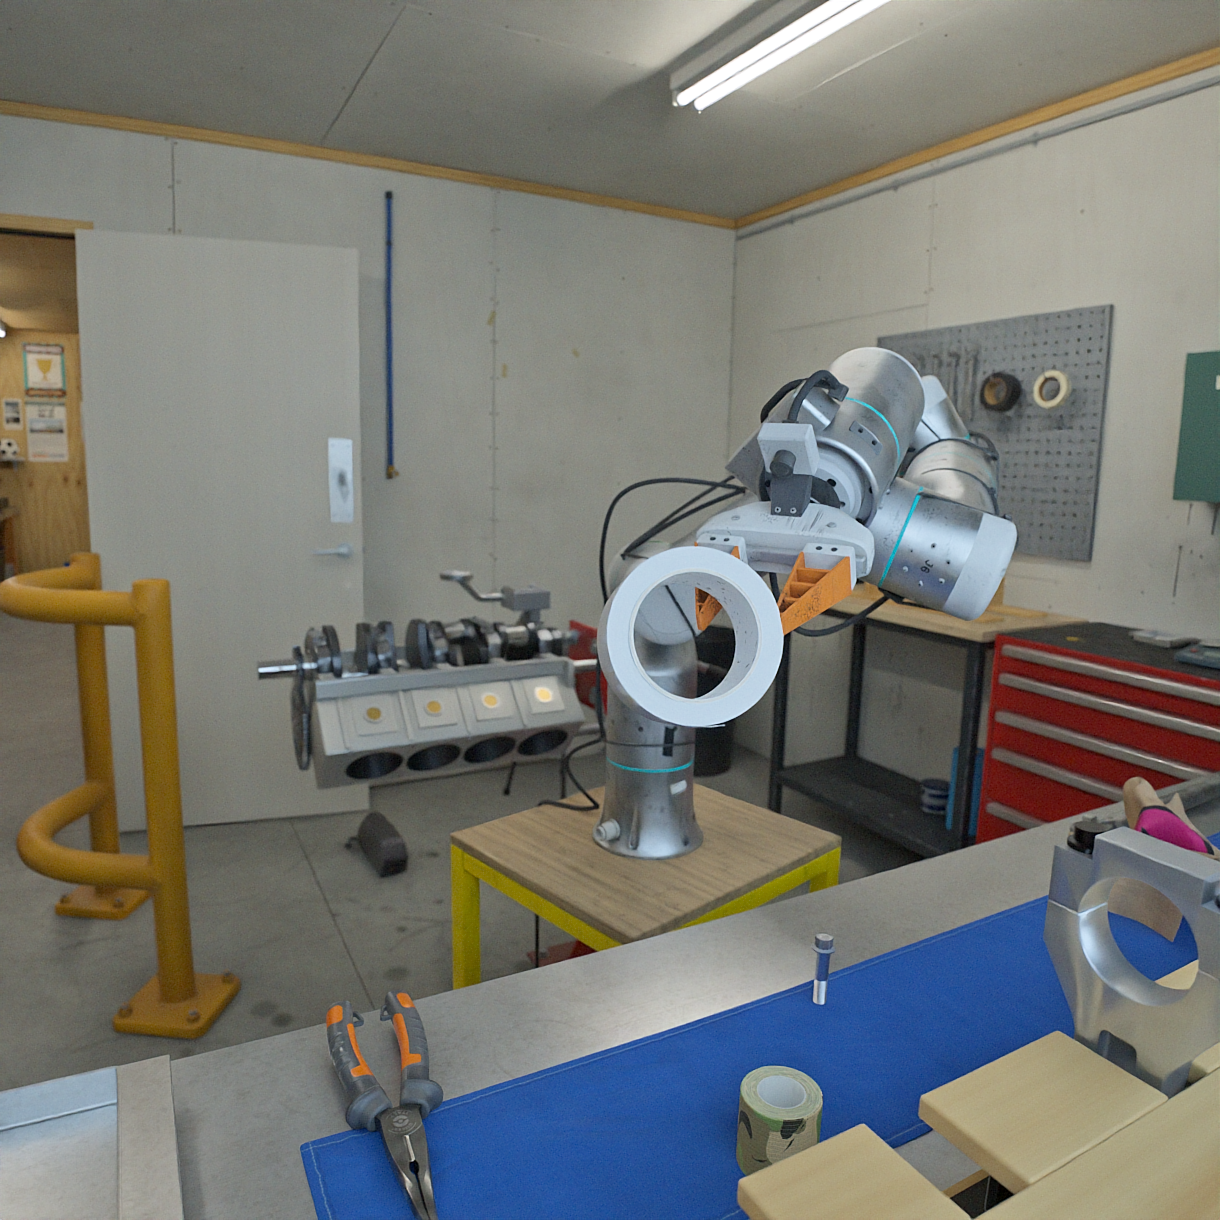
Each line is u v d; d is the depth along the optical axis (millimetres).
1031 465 2786
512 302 3637
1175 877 386
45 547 8944
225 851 3018
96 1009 2108
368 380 3407
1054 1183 337
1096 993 423
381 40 2346
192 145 2993
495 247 3568
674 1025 682
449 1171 529
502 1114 579
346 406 3155
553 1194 514
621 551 1243
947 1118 376
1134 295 2473
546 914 1111
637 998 717
